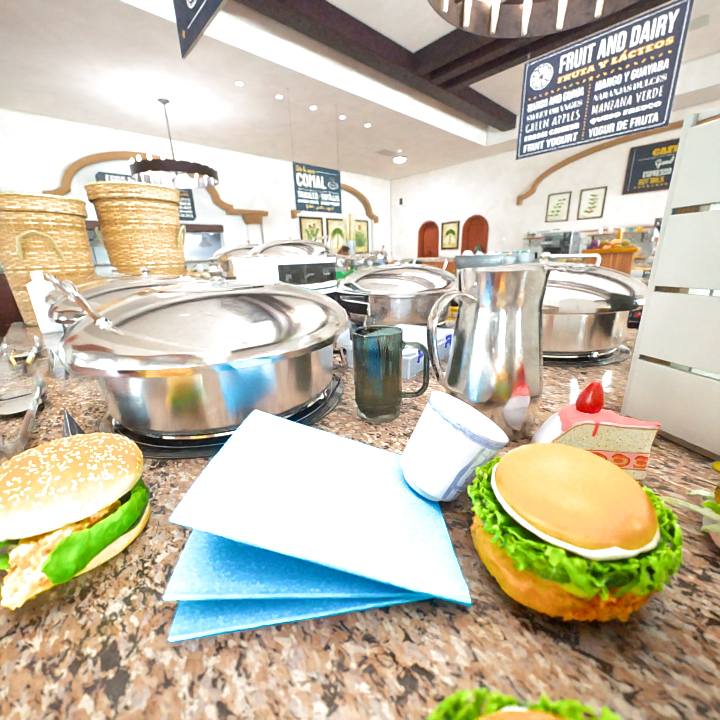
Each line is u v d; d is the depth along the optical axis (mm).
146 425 418
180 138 6777
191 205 7308
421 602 229
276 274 909
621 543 189
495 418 404
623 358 703
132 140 6375
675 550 201
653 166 6578
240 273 957
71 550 235
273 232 8694
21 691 189
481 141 7813
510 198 8628
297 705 179
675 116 6238
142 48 3902
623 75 2539
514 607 224
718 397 352
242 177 7896
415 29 4435
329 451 324
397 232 11482
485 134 7872
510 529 213
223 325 382
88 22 3454
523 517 212
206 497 223
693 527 282
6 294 5705
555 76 2838
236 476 248
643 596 187
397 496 297
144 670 197
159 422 412
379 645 205
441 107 6622
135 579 254
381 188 10996
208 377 396
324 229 9883
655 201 6688
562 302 630
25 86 4629
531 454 242
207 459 404
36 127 5498
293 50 4400
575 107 2788
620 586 188
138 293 471
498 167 8670
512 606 225
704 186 345
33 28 3512
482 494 243
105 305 452
